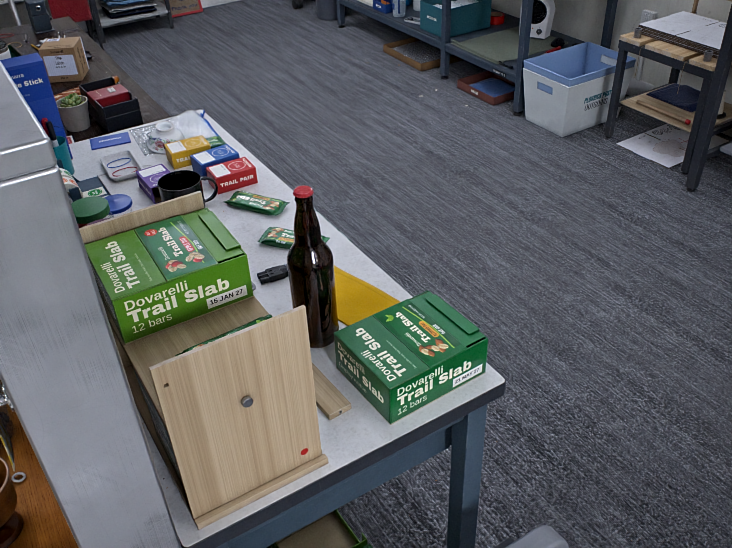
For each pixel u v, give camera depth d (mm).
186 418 854
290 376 913
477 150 3643
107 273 972
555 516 1930
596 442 2125
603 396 2270
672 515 1919
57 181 571
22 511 1029
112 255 1006
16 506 1037
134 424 734
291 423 959
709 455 2072
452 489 1325
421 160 3579
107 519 779
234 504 964
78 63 2396
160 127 1842
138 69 4744
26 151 547
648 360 2391
